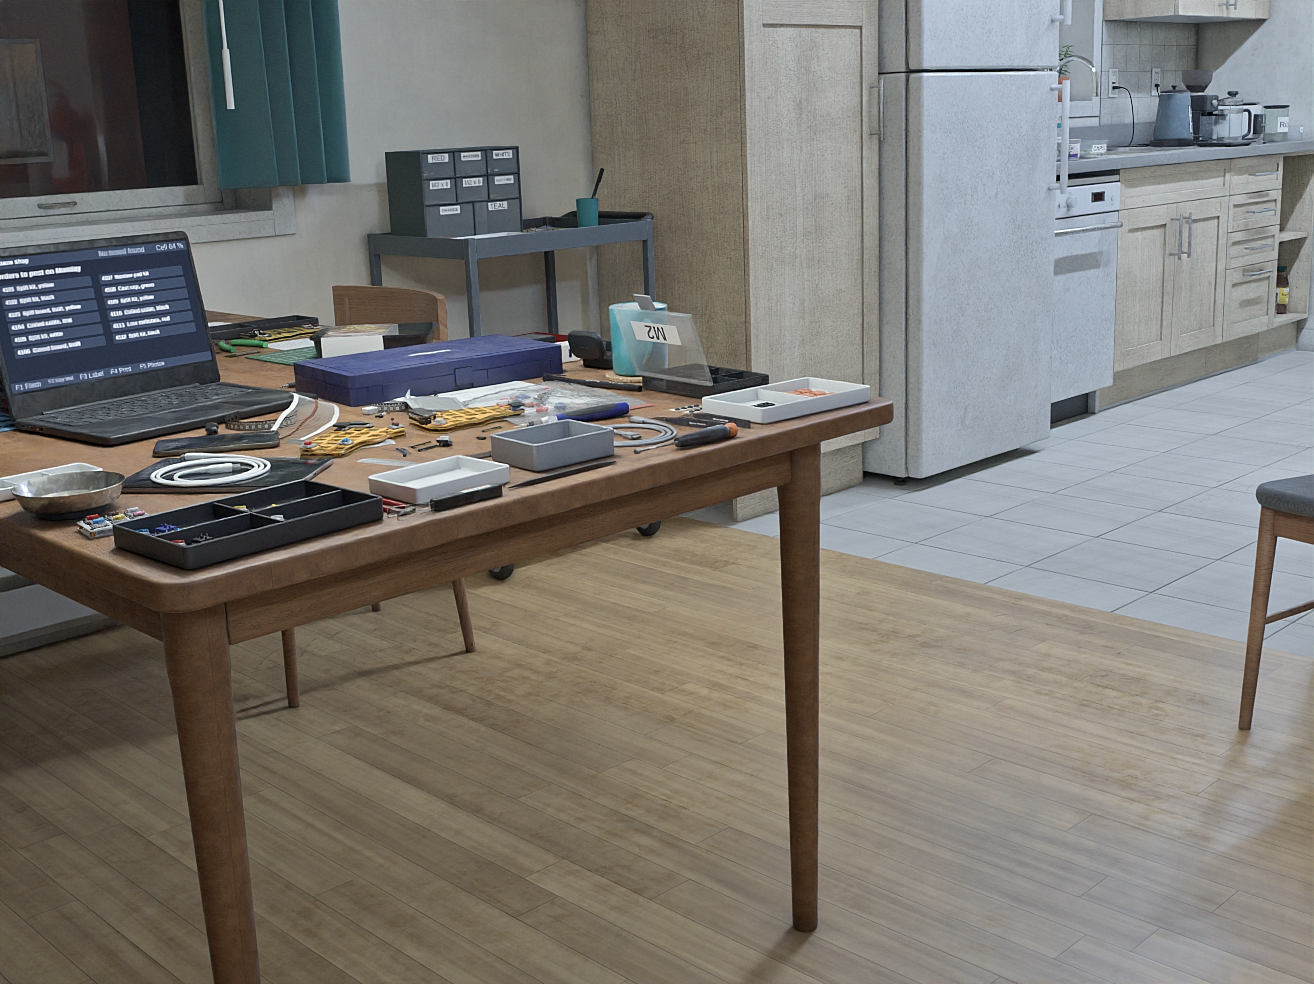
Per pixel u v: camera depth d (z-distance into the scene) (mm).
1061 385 5184
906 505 4330
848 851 2331
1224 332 6001
